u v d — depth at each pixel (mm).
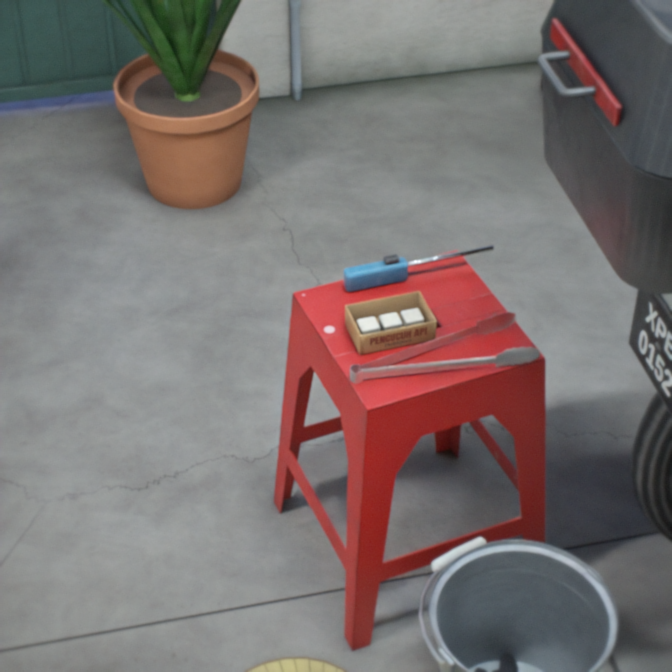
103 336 2629
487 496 2312
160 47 2698
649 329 1852
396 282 2006
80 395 2503
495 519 2273
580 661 1953
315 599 2147
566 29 1583
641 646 2079
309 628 2105
